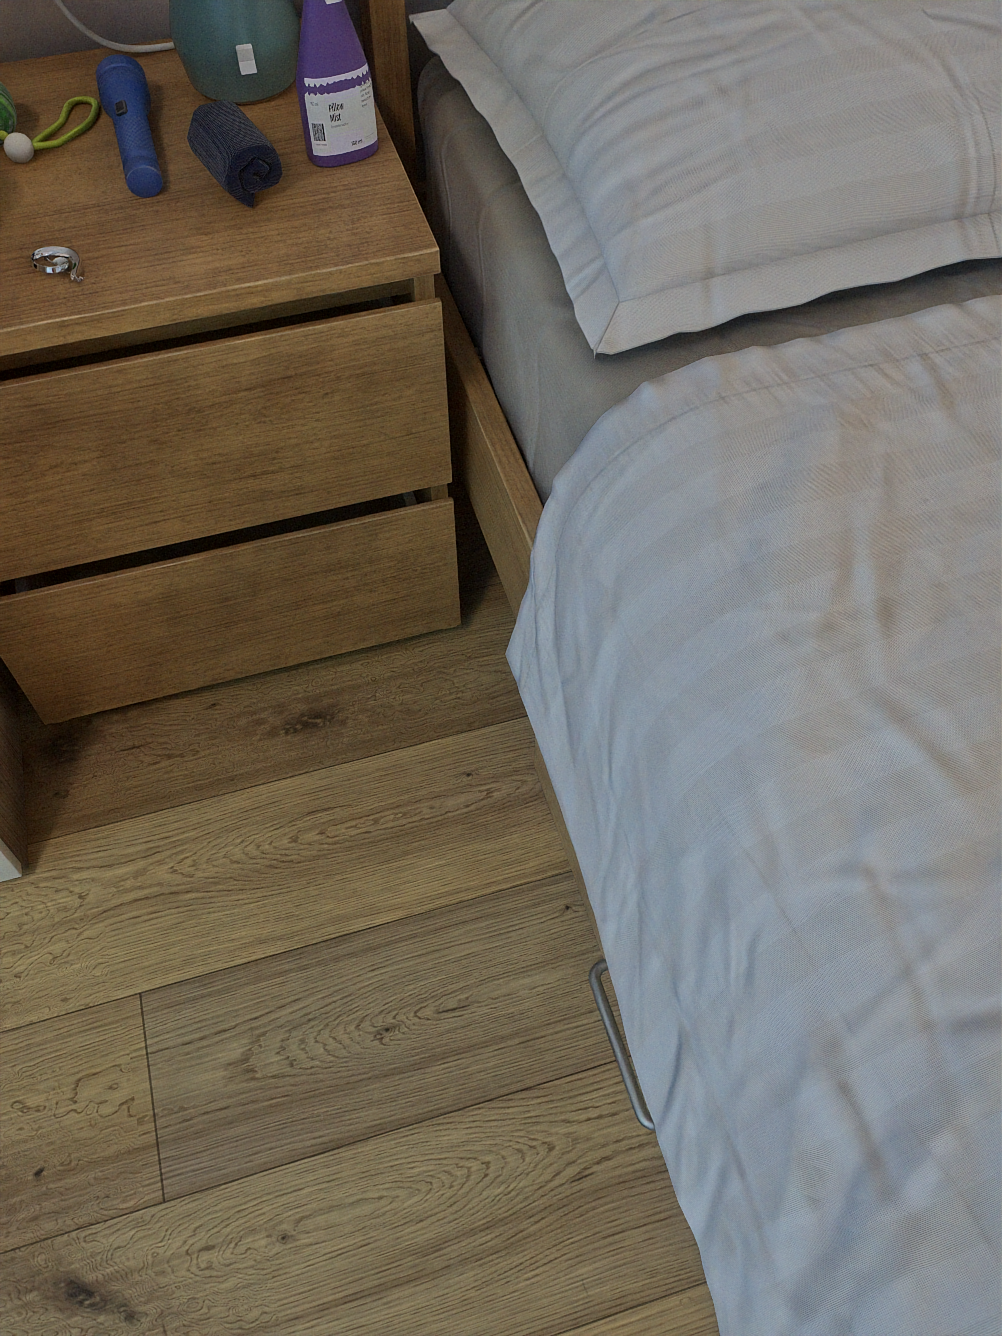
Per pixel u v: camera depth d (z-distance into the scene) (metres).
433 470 1.121
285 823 1.230
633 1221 1.003
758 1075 0.584
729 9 0.913
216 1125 1.051
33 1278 0.979
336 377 0.993
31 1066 1.083
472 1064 1.082
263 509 1.095
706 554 0.716
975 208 0.884
